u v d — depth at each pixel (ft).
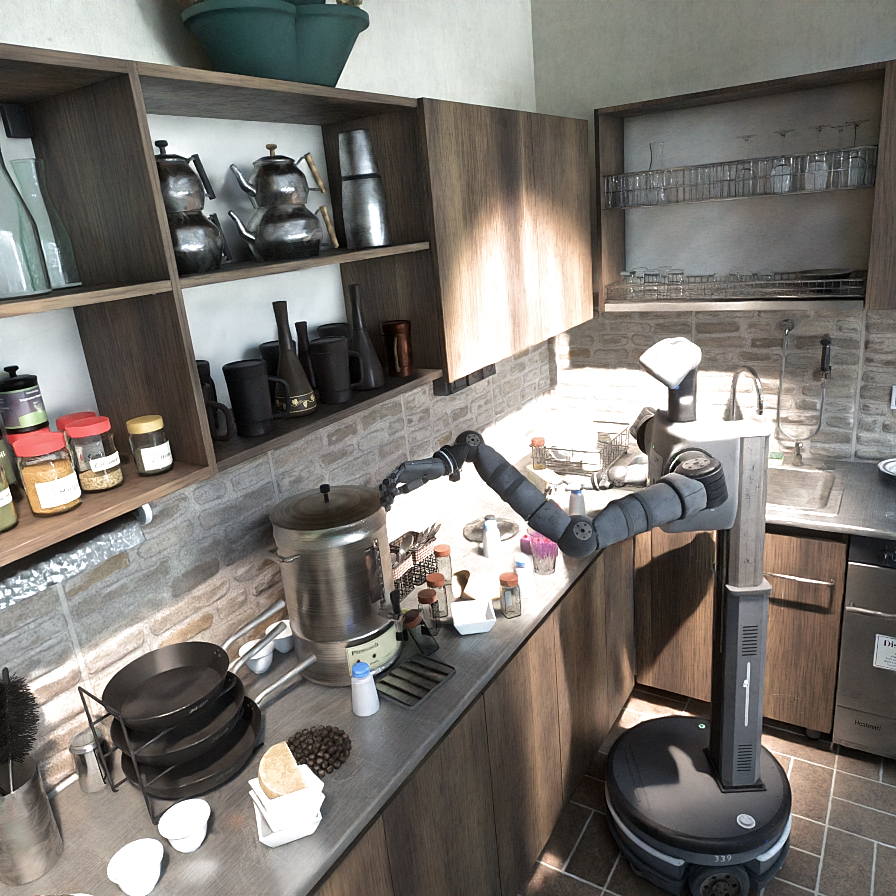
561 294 8.289
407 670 5.701
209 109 4.949
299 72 4.745
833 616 7.800
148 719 4.301
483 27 8.505
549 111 9.723
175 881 4.041
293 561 5.321
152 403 4.440
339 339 5.503
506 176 6.953
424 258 6.151
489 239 6.786
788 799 6.778
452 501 8.838
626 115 8.926
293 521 5.310
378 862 4.671
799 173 7.616
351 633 5.450
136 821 4.487
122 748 4.537
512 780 6.350
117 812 4.572
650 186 8.447
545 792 7.042
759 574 6.277
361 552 5.326
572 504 8.108
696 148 8.845
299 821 4.146
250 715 5.144
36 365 4.416
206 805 4.304
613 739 8.932
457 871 5.621
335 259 5.117
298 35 4.665
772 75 8.263
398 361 6.221
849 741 8.302
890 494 8.011
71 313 4.571
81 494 4.050
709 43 8.495
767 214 8.657
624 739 7.708
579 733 7.718
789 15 8.007
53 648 4.709
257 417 4.829
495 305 6.999
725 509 5.814
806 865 7.051
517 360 9.990
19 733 4.174
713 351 9.527
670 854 6.619
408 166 5.959
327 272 6.527
